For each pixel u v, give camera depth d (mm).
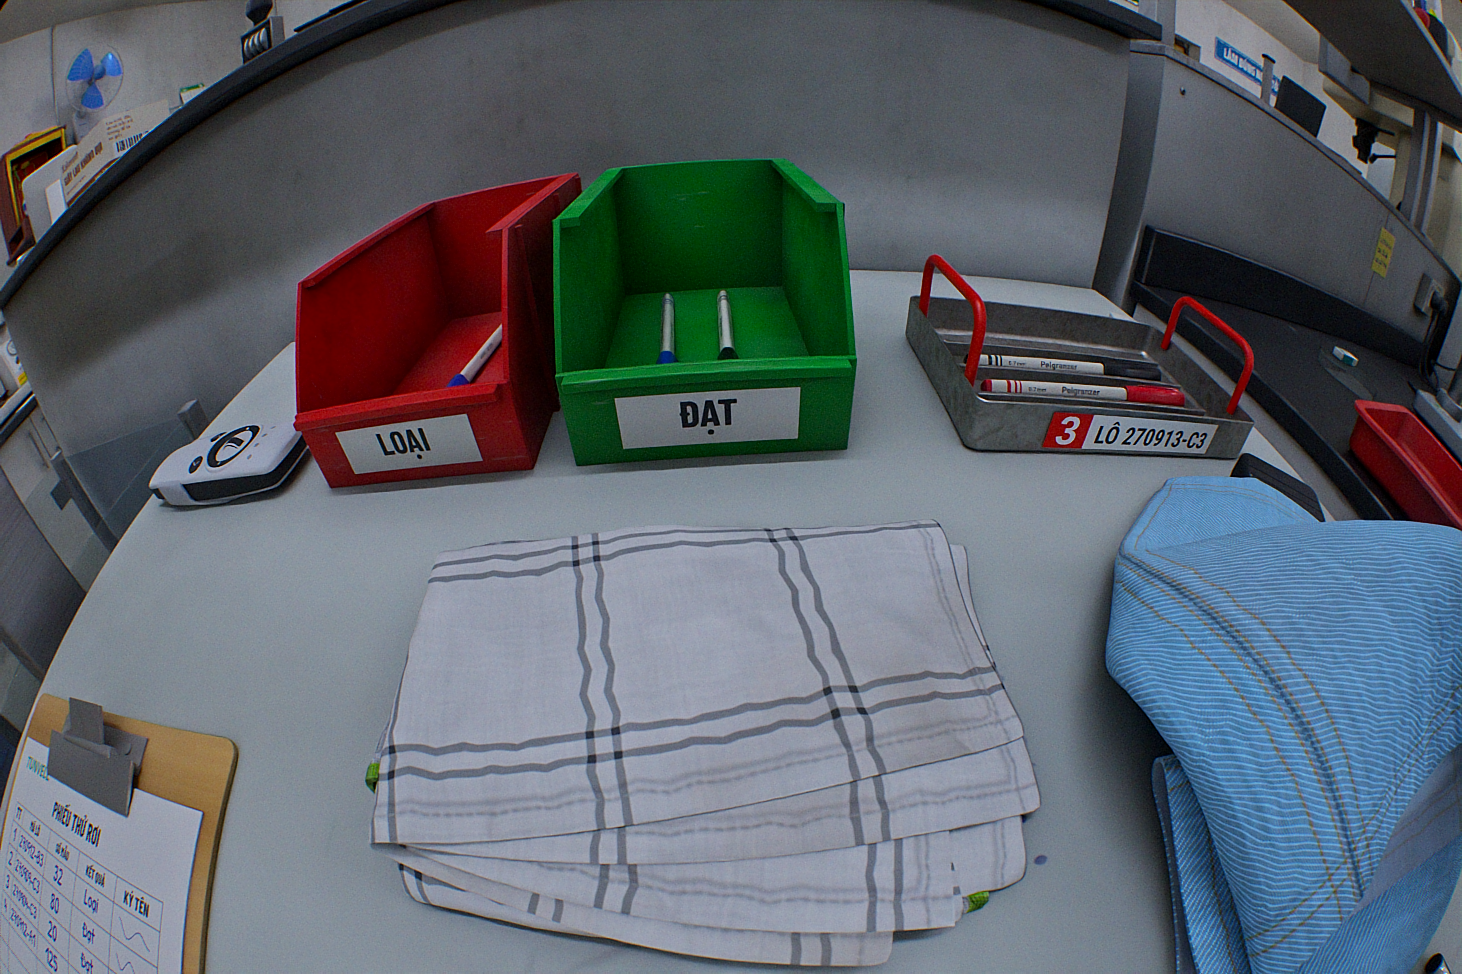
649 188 329
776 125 347
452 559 152
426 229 321
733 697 128
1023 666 157
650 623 143
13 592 120
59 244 231
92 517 465
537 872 100
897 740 119
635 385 206
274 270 363
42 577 151
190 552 201
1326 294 381
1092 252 412
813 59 311
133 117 212
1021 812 115
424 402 202
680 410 223
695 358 301
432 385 298
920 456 238
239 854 100
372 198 344
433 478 237
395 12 225
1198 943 71
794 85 325
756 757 116
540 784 111
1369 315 386
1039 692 150
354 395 254
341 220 350
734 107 336
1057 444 234
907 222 403
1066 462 234
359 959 88
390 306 286
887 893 96
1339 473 211
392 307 289
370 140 310
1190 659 100
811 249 264
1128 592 137
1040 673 155
